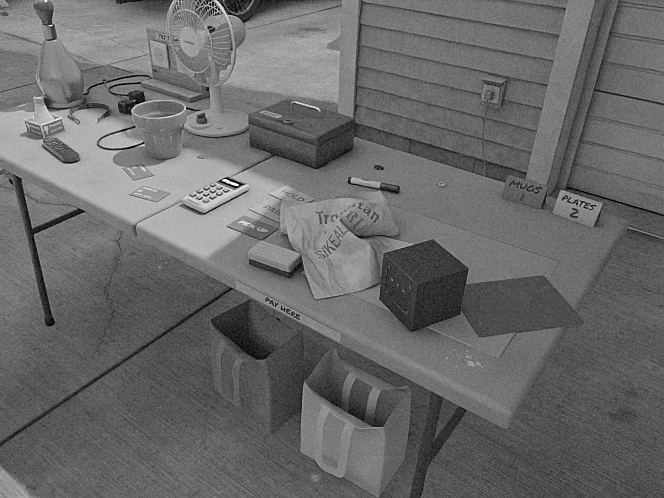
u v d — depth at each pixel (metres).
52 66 1.824
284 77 4.639
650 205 2.933
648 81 2.699
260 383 1.696
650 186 2.896
